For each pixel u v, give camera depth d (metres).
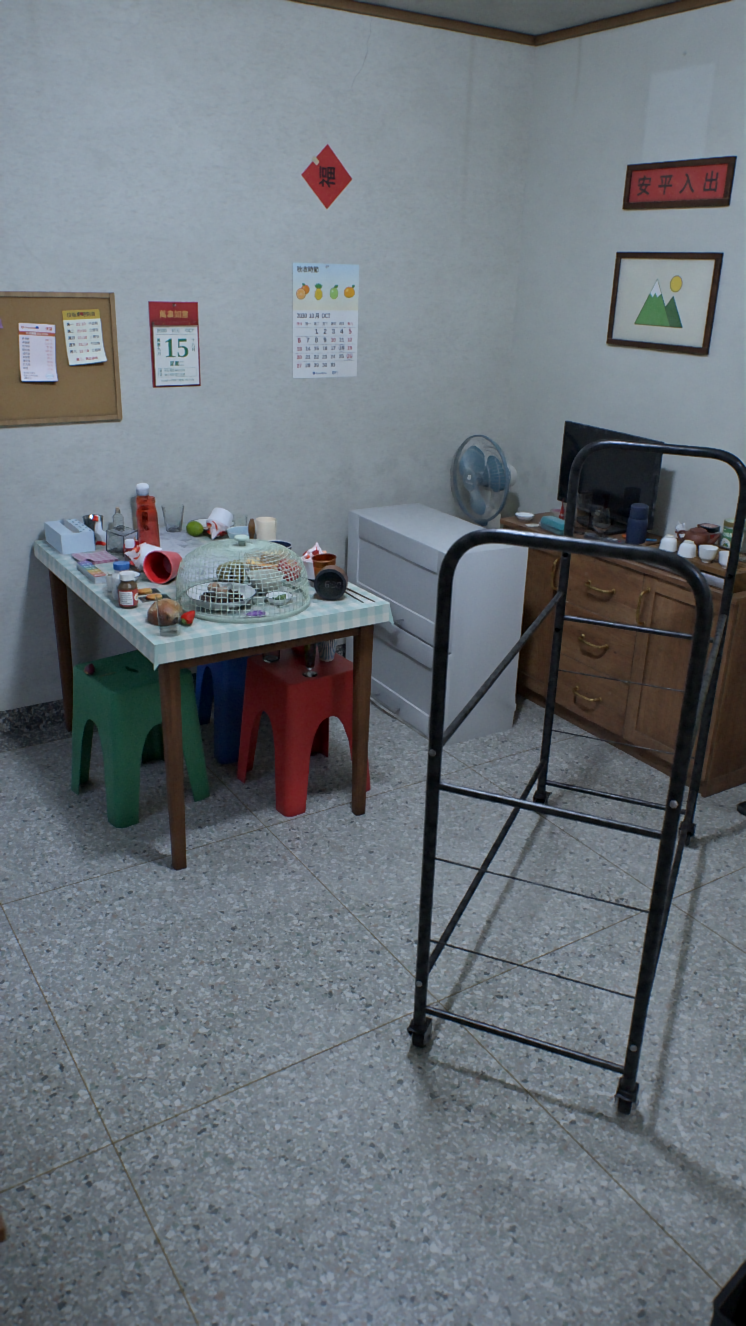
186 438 3.781
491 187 4.143
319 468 4.141
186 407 3.740
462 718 2.156
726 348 3.532
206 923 2.740
